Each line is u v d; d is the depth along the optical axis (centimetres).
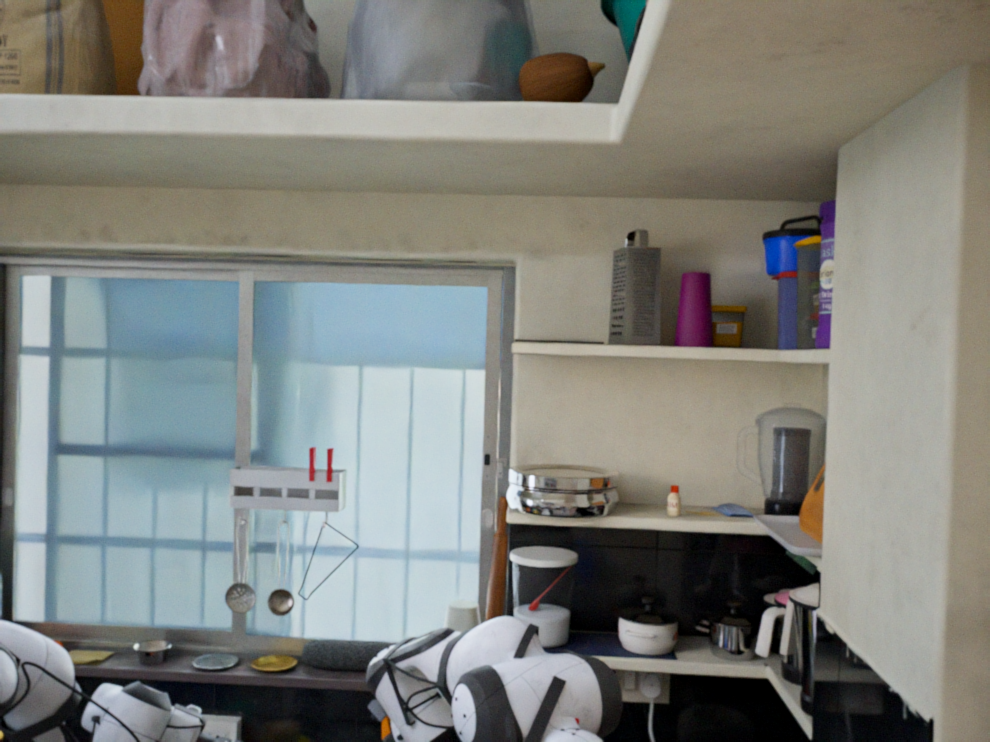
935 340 104.2
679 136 137.0
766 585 191.5
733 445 191.5
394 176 176.0
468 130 144.9
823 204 150.6
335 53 194.3
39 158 168.9
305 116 146.3
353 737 197.1
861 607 125.3
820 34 92.4
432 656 133.9
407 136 145.6
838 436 137.4
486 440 203.7
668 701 190.0
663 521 175.7
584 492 172.4
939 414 102.5
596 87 191.4
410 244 194.3
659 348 175.1
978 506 100.6
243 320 206.4
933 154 106.4
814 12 86.6
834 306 141.3
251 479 200.1
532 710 110.1
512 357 202.6
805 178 165.6
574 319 192.7
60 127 148.6
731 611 180.9
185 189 196.8
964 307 100.2
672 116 125.7
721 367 191.3
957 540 100.8
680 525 175.5
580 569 193.6
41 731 132.1
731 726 192.5
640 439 192.6
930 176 107.1
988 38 92.1
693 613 192.4
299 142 149.1
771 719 192.0
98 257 207.4
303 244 195.6
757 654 182.0
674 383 191.9
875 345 123.1
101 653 205.7
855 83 108.3
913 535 108.5
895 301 116.6
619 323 182.1
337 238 195.2
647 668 176.5
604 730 115.5
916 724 105.2
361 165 166.4
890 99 114.4
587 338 192.7
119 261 207.3
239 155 160.9
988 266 100.0
